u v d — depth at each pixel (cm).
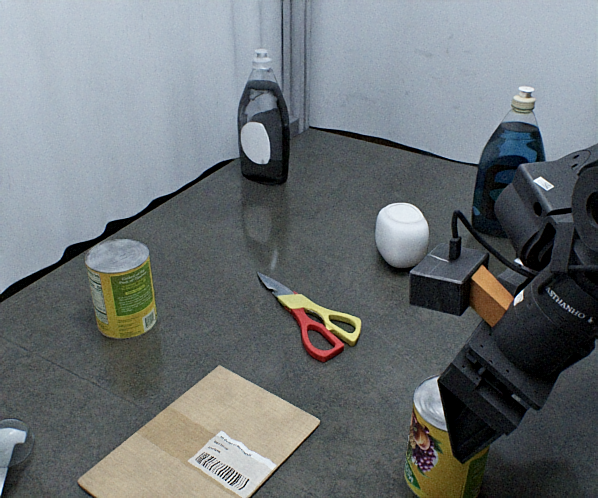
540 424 74.2
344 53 135.1
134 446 70.7
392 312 90.9
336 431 73.2
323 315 88.6
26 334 86.6
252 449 70.5
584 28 109.6
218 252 103.2
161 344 85.1
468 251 59.5
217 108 124.6
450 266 57.0
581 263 48.4
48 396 77.4
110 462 69.0
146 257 83.5
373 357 83.3
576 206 47.6
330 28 133.4
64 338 86.0
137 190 111.8
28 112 89.7
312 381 79.7
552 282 51.3
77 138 97.7
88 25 94.5
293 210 114.4
